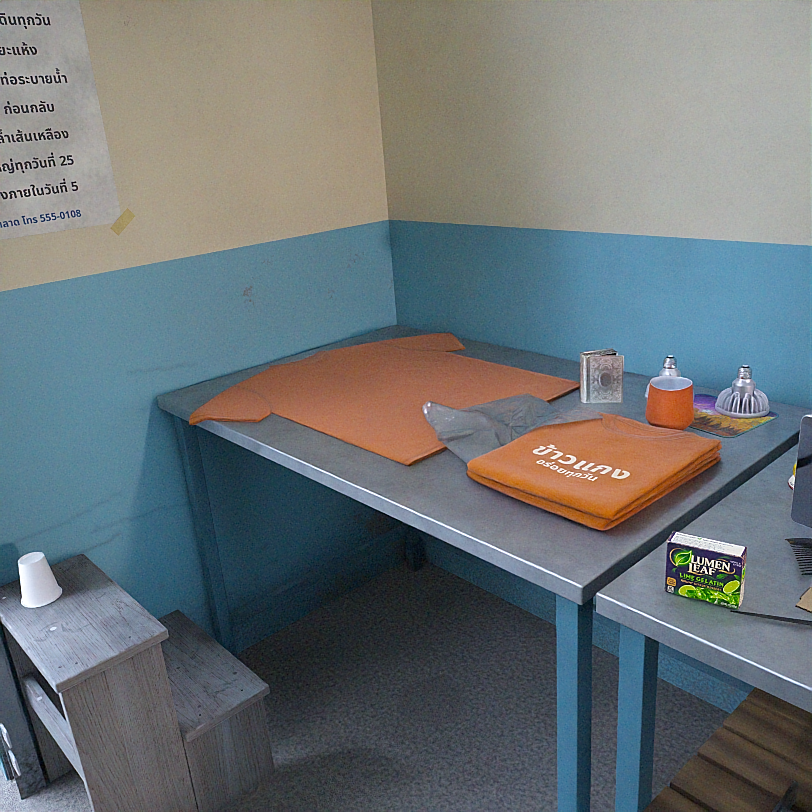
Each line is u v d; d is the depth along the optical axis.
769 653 0.843
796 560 1.004
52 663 1.400
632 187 1.631
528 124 1.776
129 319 1.769
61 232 1.631
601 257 1.736
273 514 2.167
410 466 1.360
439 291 2.152
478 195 1.948
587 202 1.722
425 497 1.246
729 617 0.906
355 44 2.021
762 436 1.370
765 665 0.826
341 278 2.152
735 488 1.247
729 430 1.400
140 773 1.526
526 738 1.813
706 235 1.543
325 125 2.012
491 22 1.770
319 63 1.961
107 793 1.485
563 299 1.847
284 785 1.736
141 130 1.697
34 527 1.724
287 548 2.227
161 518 1.933
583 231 1.751
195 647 1.819
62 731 1.527
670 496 1.189
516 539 1.104
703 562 0.918
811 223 1.393
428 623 2.249
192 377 1.908
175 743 1.568
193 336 1.886
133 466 1.853
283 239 1.999
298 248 2.036
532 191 1.822
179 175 1.777
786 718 1.210
